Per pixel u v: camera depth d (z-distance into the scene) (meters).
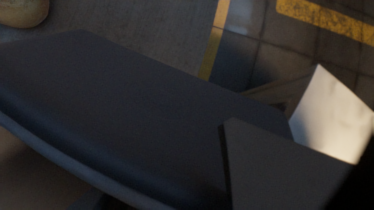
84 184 0.166
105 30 0.439
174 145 0.094
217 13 1.148
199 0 0.410
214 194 0.054
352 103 0.291
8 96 0.082
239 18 1.107
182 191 0.056
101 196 0.063
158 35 0.411
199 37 0.391
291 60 0.960
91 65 0.151
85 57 0.160
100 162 0.065
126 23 0.433
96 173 0.053
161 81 0.149
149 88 0.138
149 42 0.412
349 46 0.856
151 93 0.133
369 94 0.728
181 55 0.390
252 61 1.024
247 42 1.060
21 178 0.163
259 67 1.004
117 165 0.063
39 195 0.152
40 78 0.122
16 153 0.186
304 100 0.335
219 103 0.135
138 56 0.180
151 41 0.411
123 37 0.426
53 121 0.075
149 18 0.425
